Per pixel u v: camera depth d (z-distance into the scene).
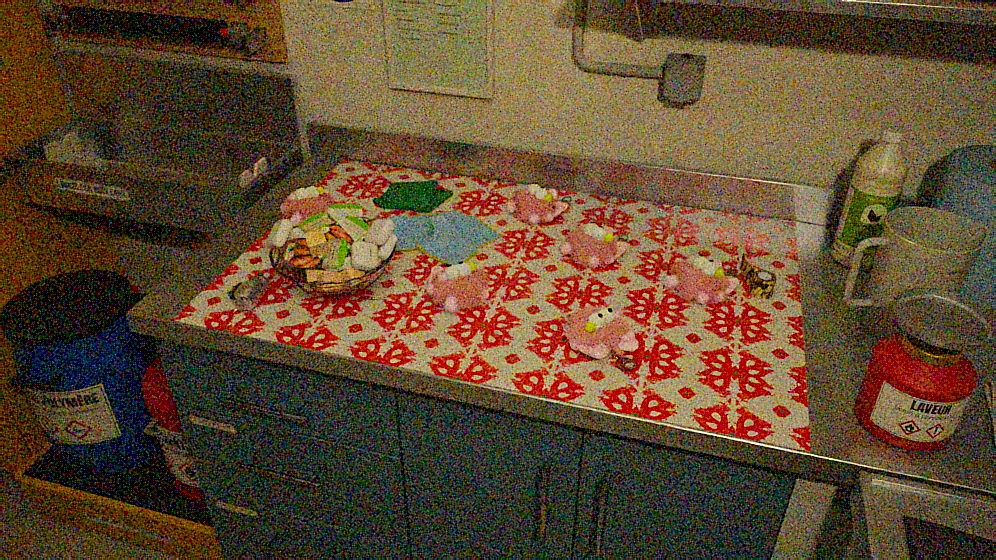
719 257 1.407
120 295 1.813
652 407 1.077
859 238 1.343
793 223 1.513
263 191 1.653
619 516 1.228
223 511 1.570
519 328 1.228
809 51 1.375
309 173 1.696
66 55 1.833
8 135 1.774
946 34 1.298
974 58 1.305
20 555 1.907
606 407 1.076
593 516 1.247
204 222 1.651
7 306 1.769
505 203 1.580
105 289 1.834
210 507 1.576
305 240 1.291
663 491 1.169
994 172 1.224
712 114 1.488
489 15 1.490
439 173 1.696
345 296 1.301
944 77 1.334
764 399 1.091
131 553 1.913
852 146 1.443
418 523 1.396
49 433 1.845
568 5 1.455
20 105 1.792
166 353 1.343
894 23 1.312
